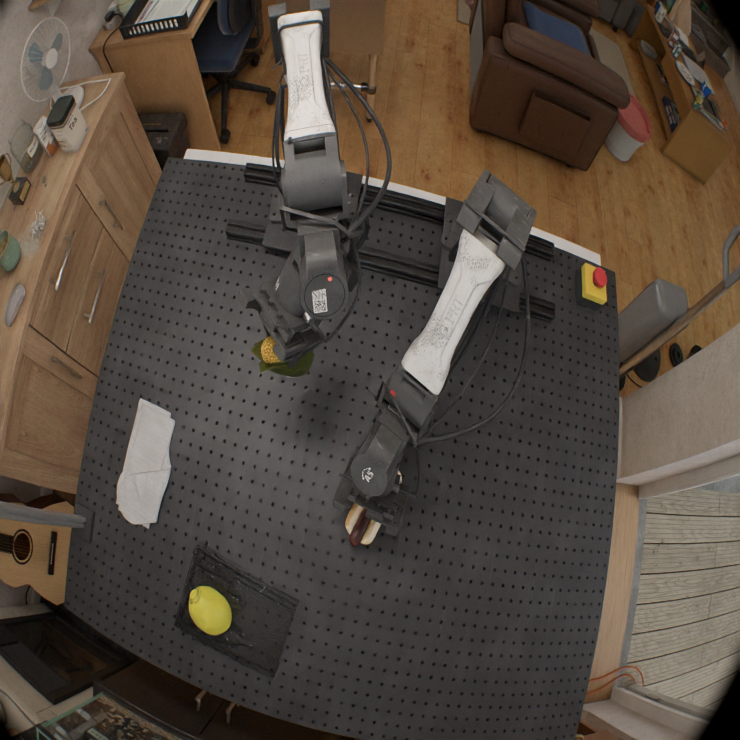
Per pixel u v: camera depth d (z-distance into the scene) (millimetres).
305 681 727
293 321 568
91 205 1192
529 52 1520
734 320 1920
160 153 1604
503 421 867
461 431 619
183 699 951
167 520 793
